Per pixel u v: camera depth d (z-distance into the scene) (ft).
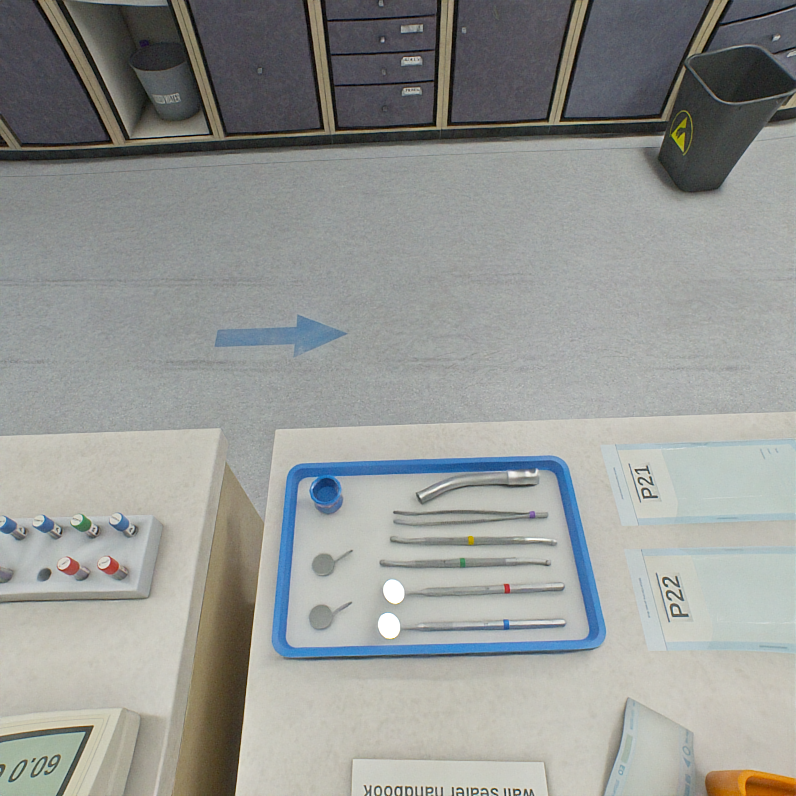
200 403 5.646
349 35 6.811
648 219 7.008
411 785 1.336
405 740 1.412
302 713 1.456
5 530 1.599
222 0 6.476
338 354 5.945
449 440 1.908
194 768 1.610
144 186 7.842
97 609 1.629
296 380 5.766
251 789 1.365
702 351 5.777
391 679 1.495
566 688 1.465
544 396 5.531
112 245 7.127
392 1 6.502
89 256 7.024
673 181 7.383
